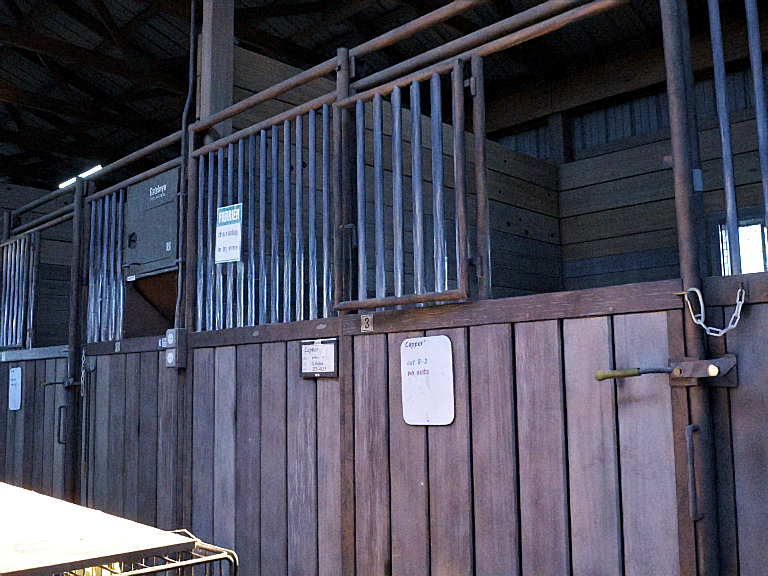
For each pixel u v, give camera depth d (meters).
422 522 2.334
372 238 4.525
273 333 3.037
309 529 2.798
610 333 1.940
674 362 1.799
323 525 2.745
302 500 2.838
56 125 9.297
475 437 2.214
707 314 1.816
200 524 3.324
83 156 8.266
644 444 1.845
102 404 4.097
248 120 3.922
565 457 2.005
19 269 4.939
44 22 7.539
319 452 2.792
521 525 2.079
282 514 2.918
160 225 3.778
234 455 3.182
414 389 2.389
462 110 2.299
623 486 1.875
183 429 3.494
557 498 2.005
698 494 1.736
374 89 2.538
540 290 5.861
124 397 3.925
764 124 1.764
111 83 8.401
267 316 3.890
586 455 1.957
